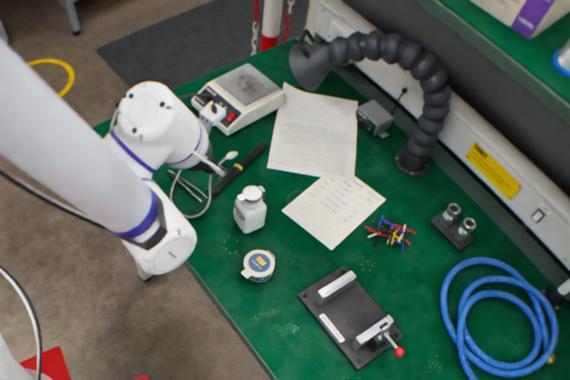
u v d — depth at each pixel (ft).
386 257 3.321
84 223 6.382
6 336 5.866
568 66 1.887
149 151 2.349
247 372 5.690
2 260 6.220
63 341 5.835
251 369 5.701
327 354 3.091
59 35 7.746
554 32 1.995
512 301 3.181
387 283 3.254
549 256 3.346
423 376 3.039
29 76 1.301
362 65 3.662
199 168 2.880
